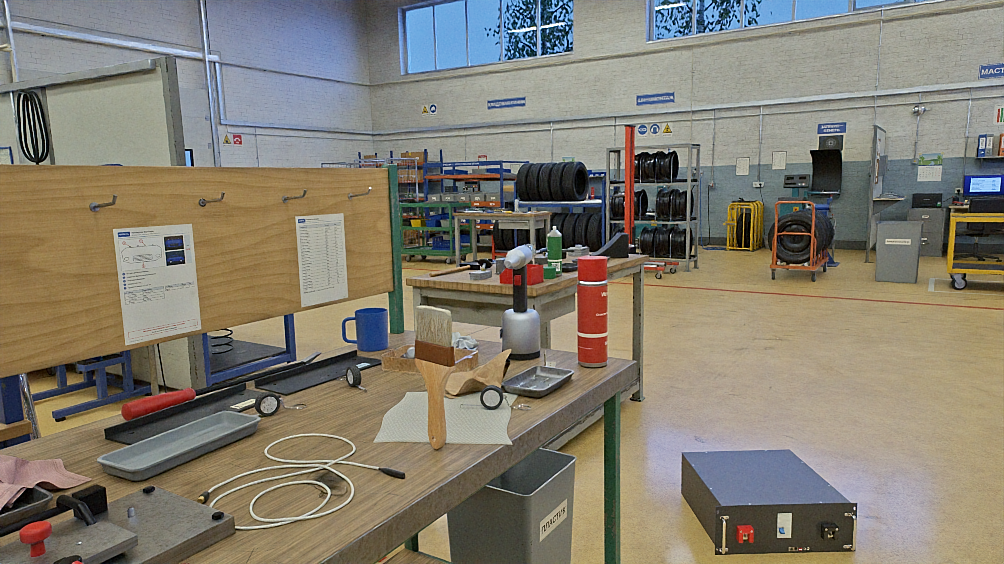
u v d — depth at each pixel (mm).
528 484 2166
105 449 1088
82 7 10958
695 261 9440
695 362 4708
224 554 771
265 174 1458
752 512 2316
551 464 2112
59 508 798
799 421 3562
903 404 3800
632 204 8929
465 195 12132
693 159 12458
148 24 11840
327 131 15356
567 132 13746
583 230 9810
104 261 1190
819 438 3333
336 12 15387
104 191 1184
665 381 4287
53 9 10620
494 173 12126
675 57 12390
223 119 13071
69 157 4457
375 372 1481
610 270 3390
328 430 1142
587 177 10224
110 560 727
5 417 1272
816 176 11326
